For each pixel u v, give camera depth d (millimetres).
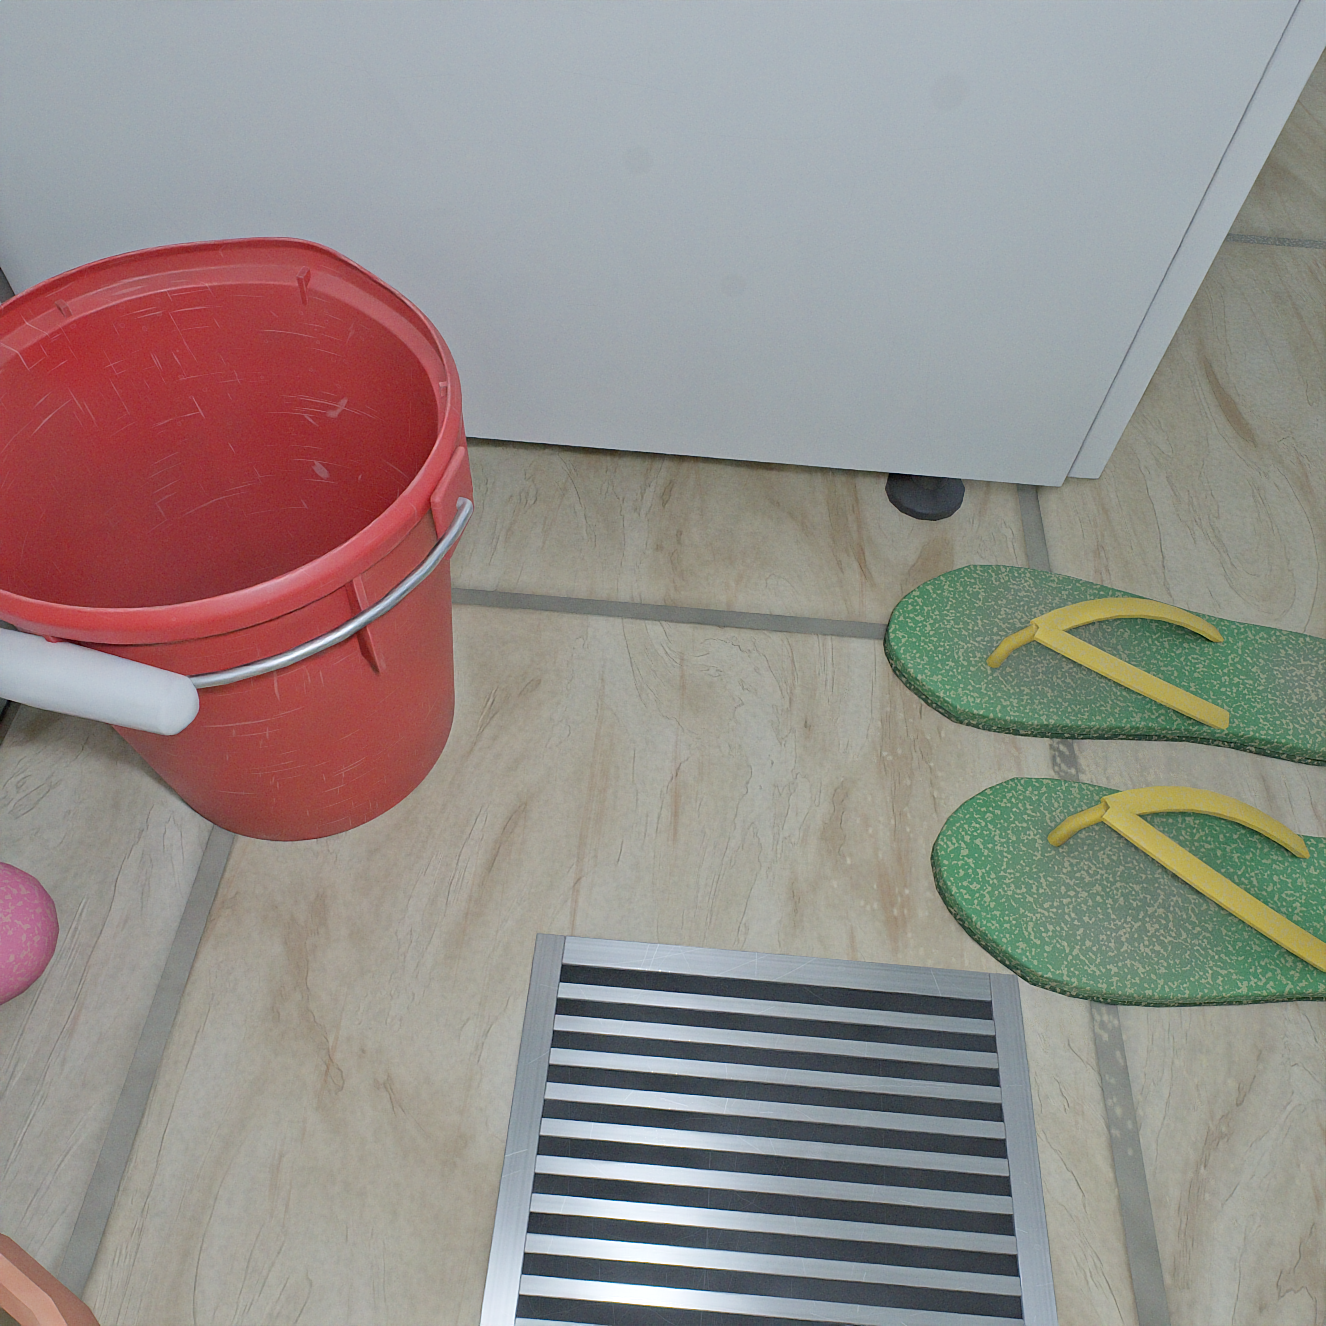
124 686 308
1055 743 522
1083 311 449
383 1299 375
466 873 467
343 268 406
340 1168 399
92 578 441
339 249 451
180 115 408
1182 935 449
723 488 605
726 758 506
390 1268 381
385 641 380
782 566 574
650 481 606
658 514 592
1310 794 508
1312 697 522
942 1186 401
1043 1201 398
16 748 492
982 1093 419
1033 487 621
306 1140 403
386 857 470
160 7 377
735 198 419
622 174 415
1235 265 748
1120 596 553
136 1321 369
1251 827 463
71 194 439
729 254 439
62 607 303
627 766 501
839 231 427
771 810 491
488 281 458
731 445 524
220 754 391
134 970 436
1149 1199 408
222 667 340
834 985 441
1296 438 650
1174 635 540
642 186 418
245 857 467
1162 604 528
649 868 472
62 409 406
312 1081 416
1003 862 465
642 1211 390
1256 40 360
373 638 354
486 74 387
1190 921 453
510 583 559
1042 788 487
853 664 539
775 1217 391
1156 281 435
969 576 556
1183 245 424
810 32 368
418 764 472
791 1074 420
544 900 462
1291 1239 398
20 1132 400
